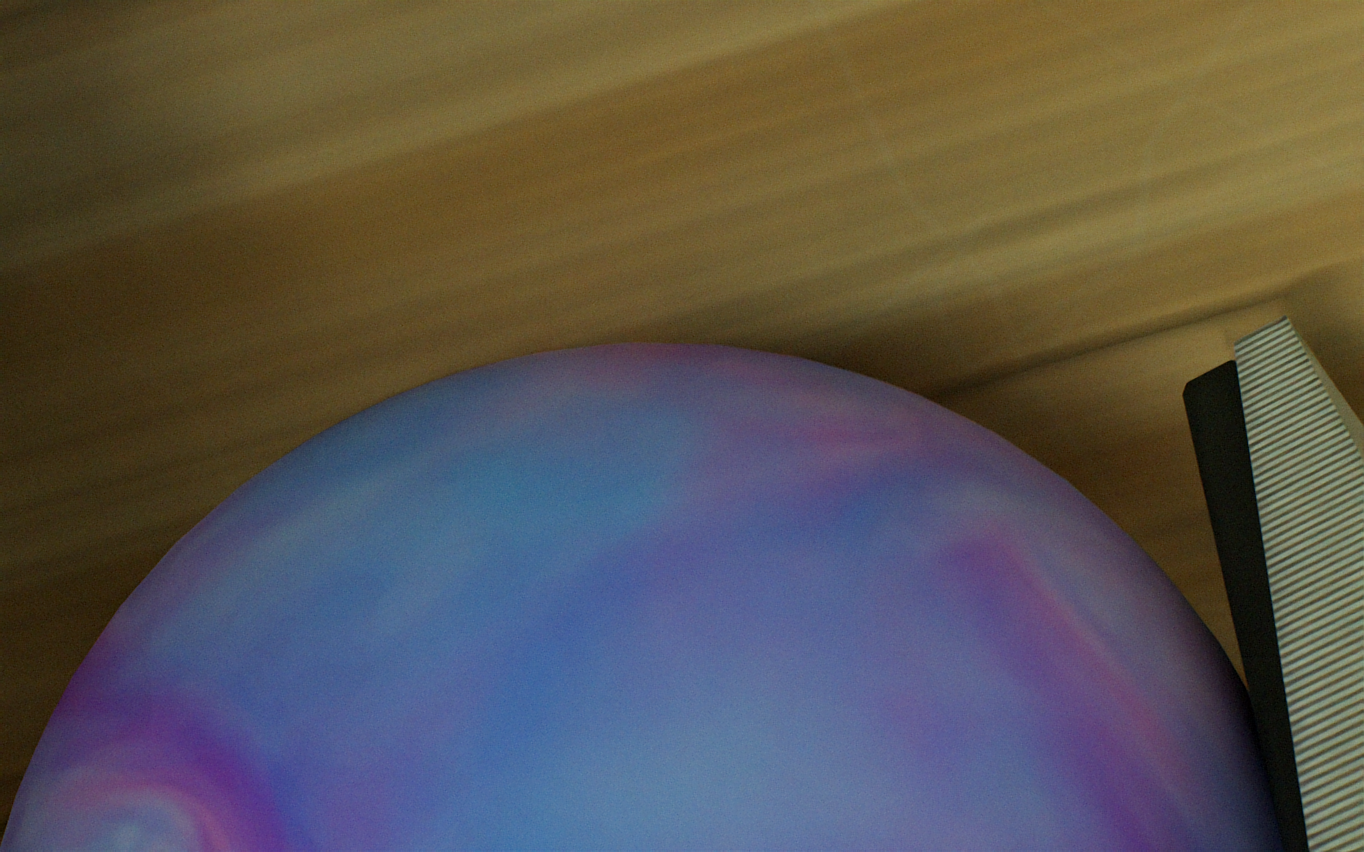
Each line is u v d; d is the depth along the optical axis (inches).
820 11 3.66
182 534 4.05
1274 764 3.29
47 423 3.91
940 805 3.03
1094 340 4.03
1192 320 4.03
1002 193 3.86
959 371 4.04
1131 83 3.78
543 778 3.00
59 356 3.84
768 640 3.07
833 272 3.91
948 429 3.44
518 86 3.67
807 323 3.96
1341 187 3.92
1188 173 3.88
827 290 3.93
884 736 3.04
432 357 3.92
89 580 4.08
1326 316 4.06
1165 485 4.22
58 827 3.28
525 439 3.28
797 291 3.92
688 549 3.13
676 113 3.72
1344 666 3.16
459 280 3.84
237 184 3.71
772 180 3.80
